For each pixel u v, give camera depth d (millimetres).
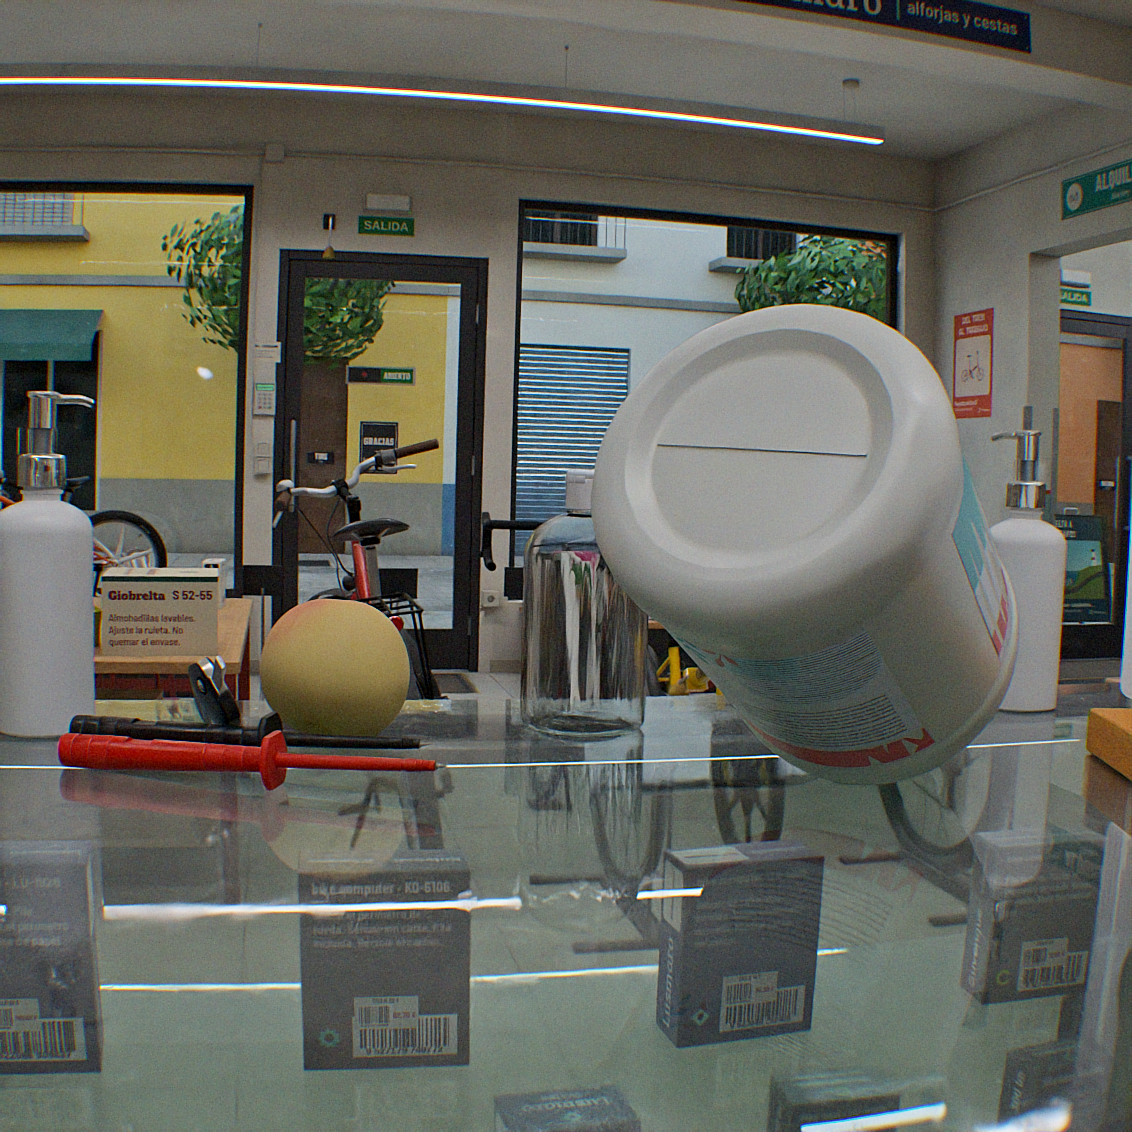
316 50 5401
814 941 729
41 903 622
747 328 520
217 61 5516
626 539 495
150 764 585
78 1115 1868
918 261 7044
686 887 703
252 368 6232
